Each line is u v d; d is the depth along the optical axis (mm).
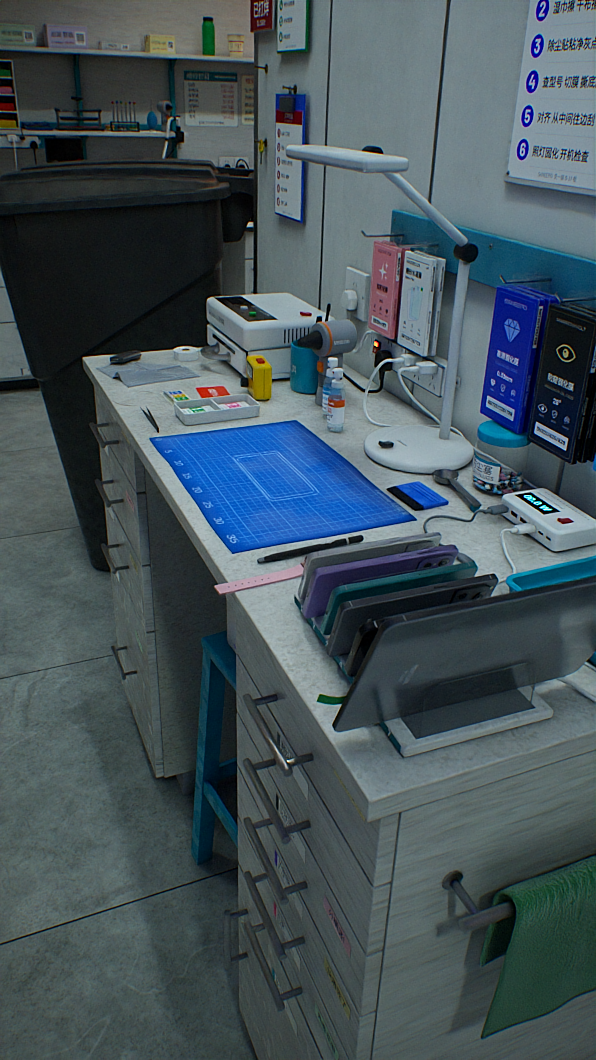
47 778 1865
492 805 722
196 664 1680
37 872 1641
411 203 1375
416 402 1351
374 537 1030
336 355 1427
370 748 695
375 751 692
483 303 1236
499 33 1108
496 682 720
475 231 1205
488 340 1239
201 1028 1377
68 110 4122
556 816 771
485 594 792
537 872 802
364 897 734
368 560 810
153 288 2202
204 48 4273
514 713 722
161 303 2228
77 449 2437
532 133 1070
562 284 1052
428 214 1105
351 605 733
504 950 791
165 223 2120
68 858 1673
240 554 982
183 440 1293
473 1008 874
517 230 1138
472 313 1266
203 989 1437
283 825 839
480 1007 879
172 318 2261
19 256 2132
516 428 1105
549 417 1039
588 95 972
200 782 1568
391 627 559
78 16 4082
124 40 4204
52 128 4076
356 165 937
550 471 1154
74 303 2205
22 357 4153
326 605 835
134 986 1438
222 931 1537
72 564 2709
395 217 1403
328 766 766
